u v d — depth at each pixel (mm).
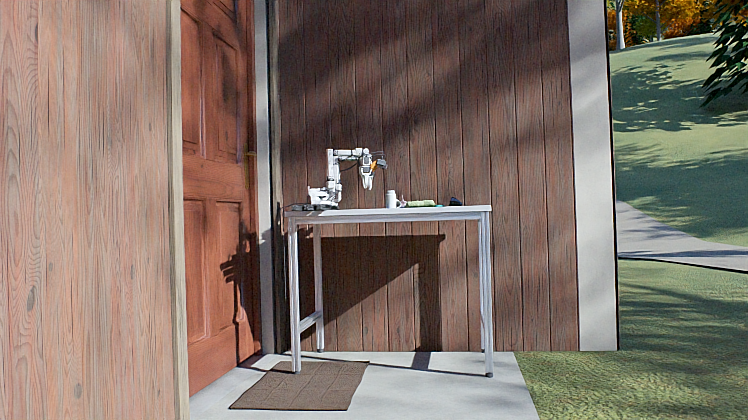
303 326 2742
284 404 2185
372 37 3185
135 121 1765
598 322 3002
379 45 3182
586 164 3021
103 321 1570
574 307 3020
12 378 1231
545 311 3040
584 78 3027
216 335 2571
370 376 2582
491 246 3083
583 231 3018
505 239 3073
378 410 2114
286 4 3255
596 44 3021
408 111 3154
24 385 1265
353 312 3180
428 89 3139
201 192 2468
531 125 3062
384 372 2643
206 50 2554
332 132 3209
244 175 2978
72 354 1435
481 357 2867
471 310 3093
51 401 1350
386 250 3160
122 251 1675
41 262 1341
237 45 2928
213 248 2572
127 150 1717
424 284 3129
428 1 3145
